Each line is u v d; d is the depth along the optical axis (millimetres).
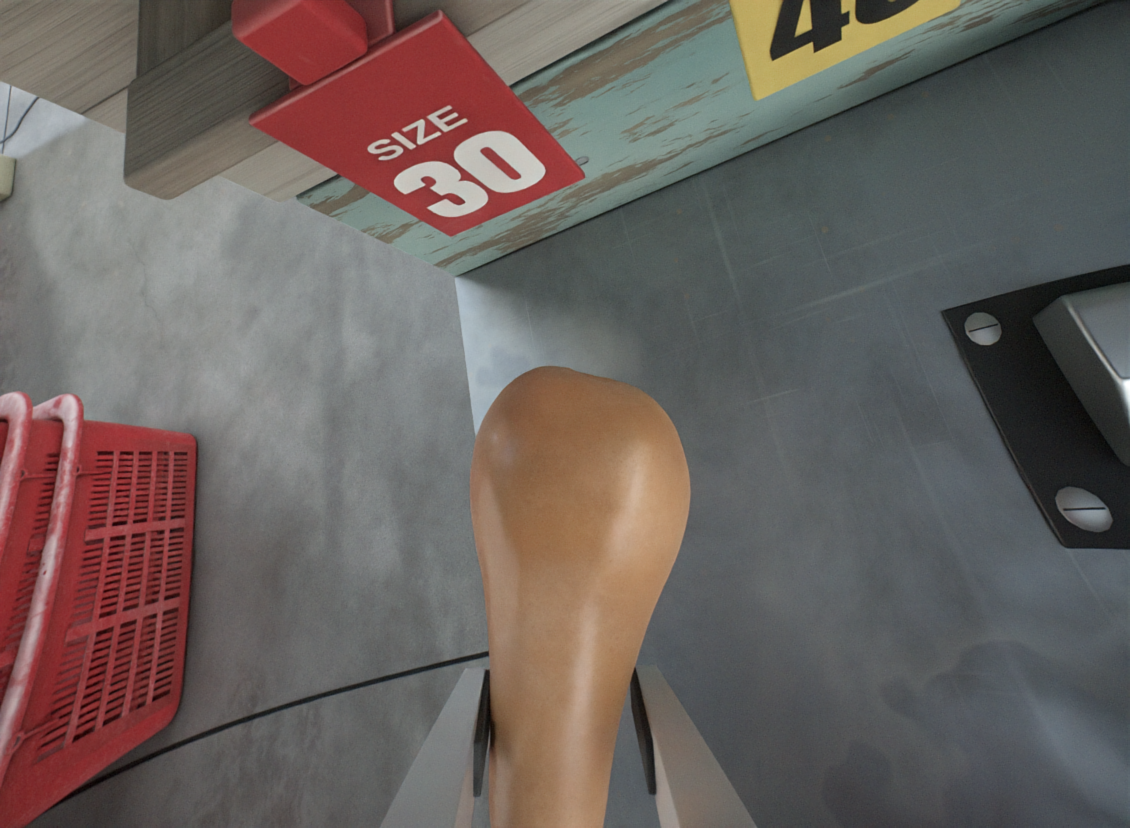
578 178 200
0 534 1202
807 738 296
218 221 1804
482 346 415
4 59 208
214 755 1365
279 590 1403
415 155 169
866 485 309
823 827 289
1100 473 278
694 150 358
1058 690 273
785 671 304
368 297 1512
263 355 1602
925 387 309
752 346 345
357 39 130
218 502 1538
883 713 288
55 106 2305
